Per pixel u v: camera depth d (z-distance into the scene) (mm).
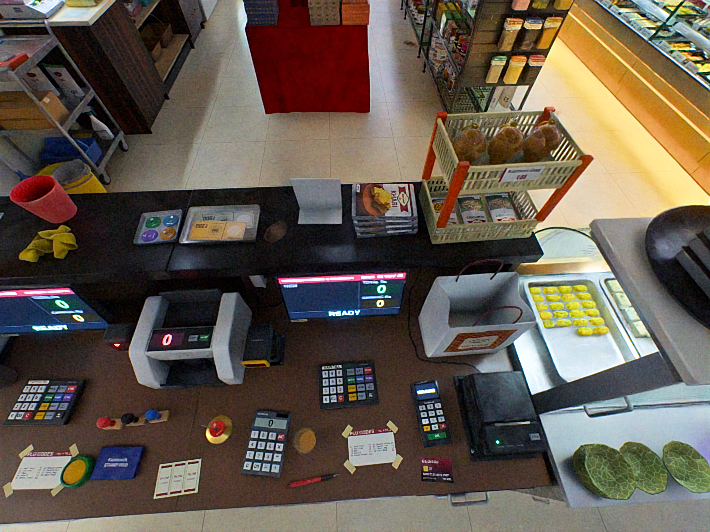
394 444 844
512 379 825
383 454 832
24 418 855
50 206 799
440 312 869
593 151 2760
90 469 799
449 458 827
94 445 841
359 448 839
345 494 784
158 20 3563
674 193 2475
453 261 808
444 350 907
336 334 1014
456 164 611
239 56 3716
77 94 2296
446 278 846
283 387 924
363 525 1351
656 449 814
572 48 3803
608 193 2472
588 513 1377
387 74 3493
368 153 2733
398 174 2586
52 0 2192
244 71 3519
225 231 833
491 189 662
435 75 3485
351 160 2681
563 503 1396
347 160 2681
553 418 853
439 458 827
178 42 3562
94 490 787
